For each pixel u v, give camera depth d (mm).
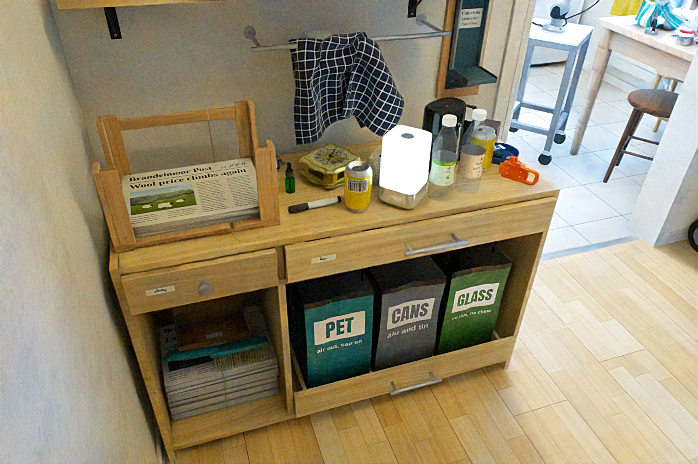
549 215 1444
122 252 1174
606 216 2623
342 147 1593
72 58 1252
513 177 1454
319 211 1318
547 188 1426
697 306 2121
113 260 1152
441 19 1492
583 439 1638
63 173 1000
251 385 1603
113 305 1269
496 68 1640
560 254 2369
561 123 3013
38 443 537
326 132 1577
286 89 1463
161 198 1263
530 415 1703
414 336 1649
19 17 888
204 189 1299
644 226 2451
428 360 1656
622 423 1685
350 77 1340
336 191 1394
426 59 1547
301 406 1570
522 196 1396
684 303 2134
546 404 1737
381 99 1362
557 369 1854
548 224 1464
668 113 2524
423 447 1606
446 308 1610
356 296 1463
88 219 1158
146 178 1335
